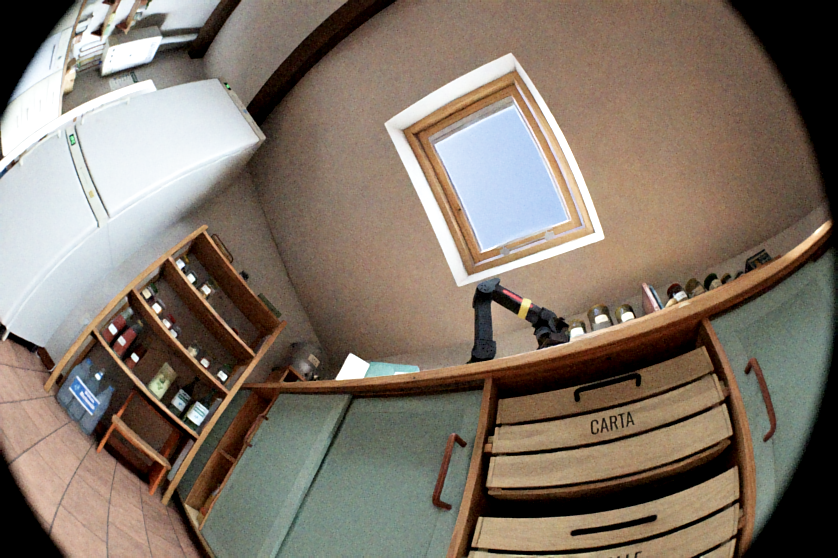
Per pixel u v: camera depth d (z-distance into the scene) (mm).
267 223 2005
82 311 723
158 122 768
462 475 434
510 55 921
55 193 335
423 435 567
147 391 798
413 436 579
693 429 200
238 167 1450
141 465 741
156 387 945
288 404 952
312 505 523
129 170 657
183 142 894
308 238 1833
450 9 911
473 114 1340
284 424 853
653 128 707
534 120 1194
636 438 270
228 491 660
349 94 1350
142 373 975
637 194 858
